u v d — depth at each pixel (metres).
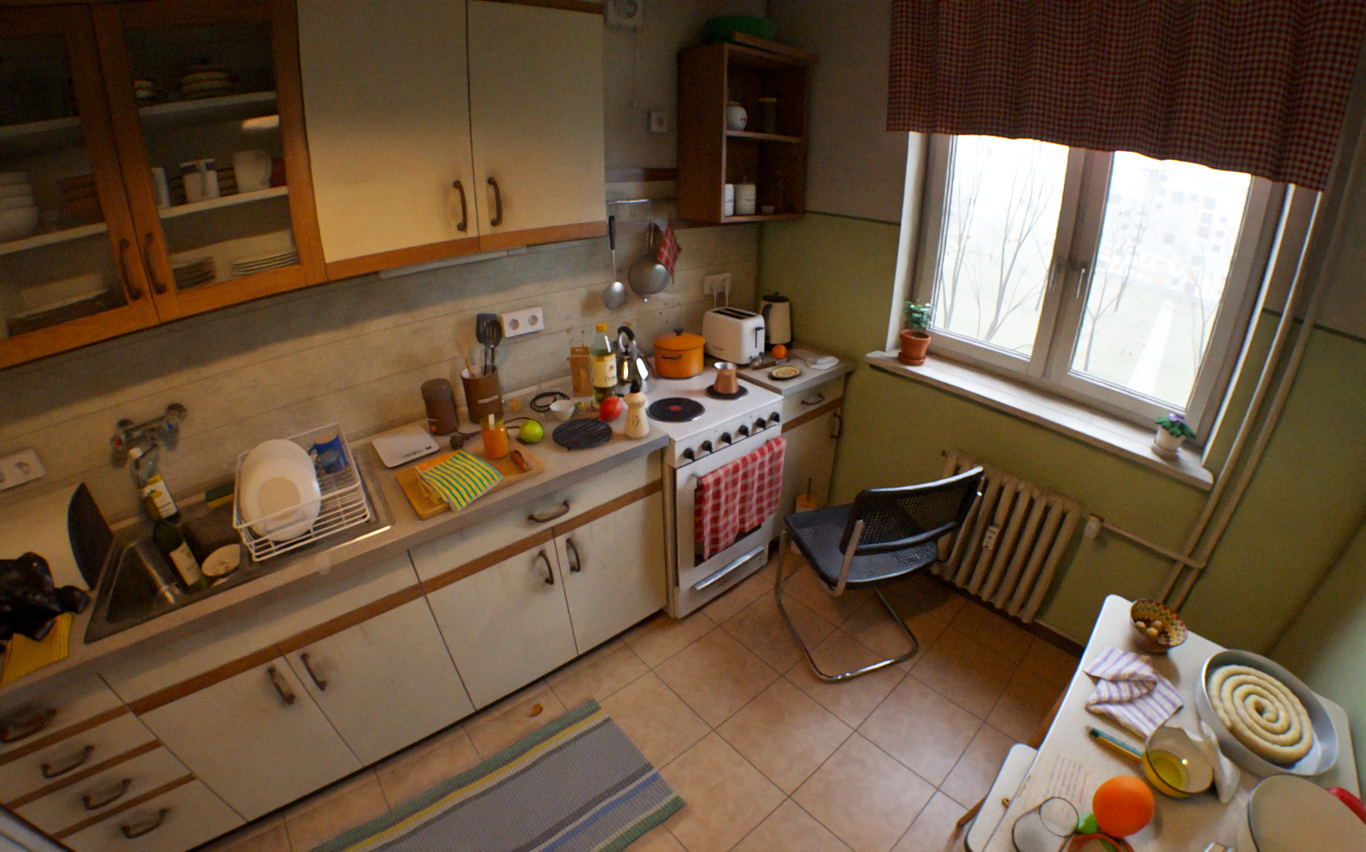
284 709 1.022
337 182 0.983
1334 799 0.461
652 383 1.916
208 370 1.106
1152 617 0.963
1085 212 1.463
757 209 2.310
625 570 1.735
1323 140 0.756
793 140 1.992
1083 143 1.211
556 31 1.178
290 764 1.061
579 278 1.855
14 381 0.746
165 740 0.806
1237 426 1.170
